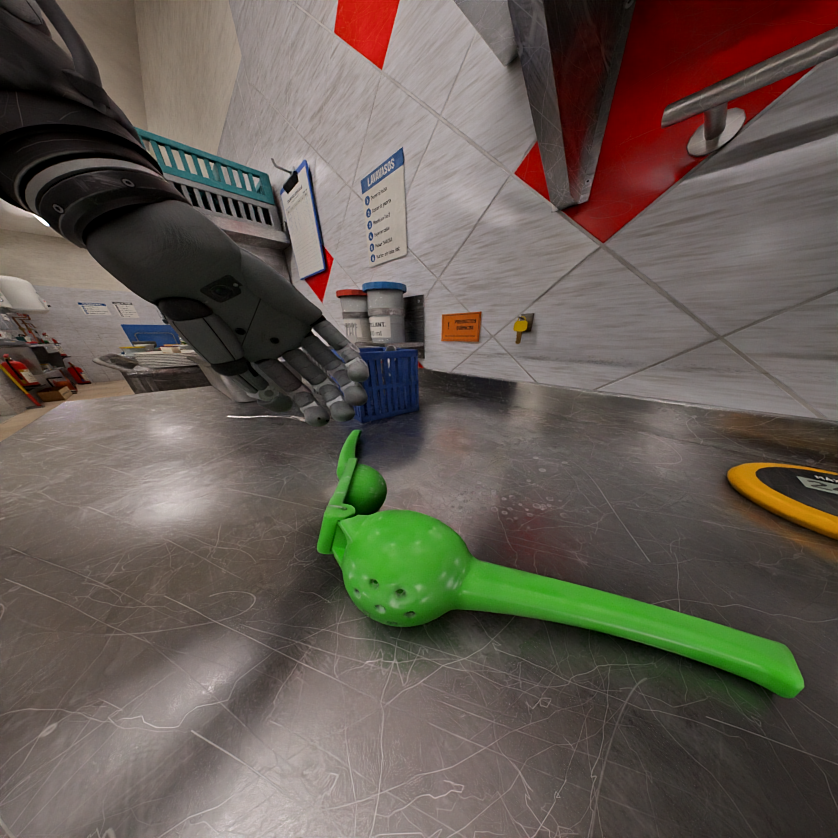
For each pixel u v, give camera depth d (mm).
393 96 434
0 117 84
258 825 68
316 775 75
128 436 330
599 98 264
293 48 558
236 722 86
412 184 468
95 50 1328
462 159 392
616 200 290
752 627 112
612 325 333
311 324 187
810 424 237
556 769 76
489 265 420
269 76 650
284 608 121
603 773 75
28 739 82
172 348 1138
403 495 206
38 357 3568
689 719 86
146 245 114
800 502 175
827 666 99
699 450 280
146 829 67
